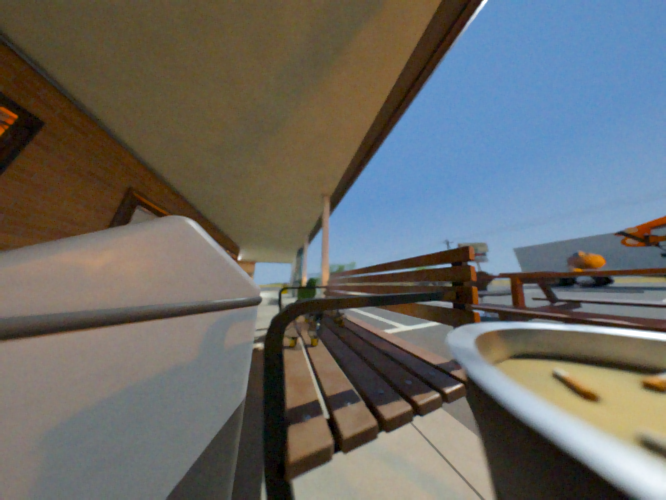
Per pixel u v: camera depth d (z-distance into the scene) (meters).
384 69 1.056
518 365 0.150
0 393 0.151
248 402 0.657
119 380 0.206
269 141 1.571
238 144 1.598
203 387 0.275
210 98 1.201
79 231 1.309
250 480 0.395
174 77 1.076
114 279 0.216
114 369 0.204
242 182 2.191
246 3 0.799
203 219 3.216
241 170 1.961
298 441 0.173
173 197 2.326
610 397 0.107
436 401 0.234
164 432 0.230
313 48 0.956
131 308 0.222
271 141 1.572
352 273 1.028
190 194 2.454
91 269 0.203
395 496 0.360
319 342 0.463
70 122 1.193
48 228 1.137
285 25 0.869
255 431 0.527
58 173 1.159
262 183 2.221
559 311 0.841
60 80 1.081
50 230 1.148
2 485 0.145
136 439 0.209
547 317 0.767
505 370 0.142
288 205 2.855
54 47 0.932
